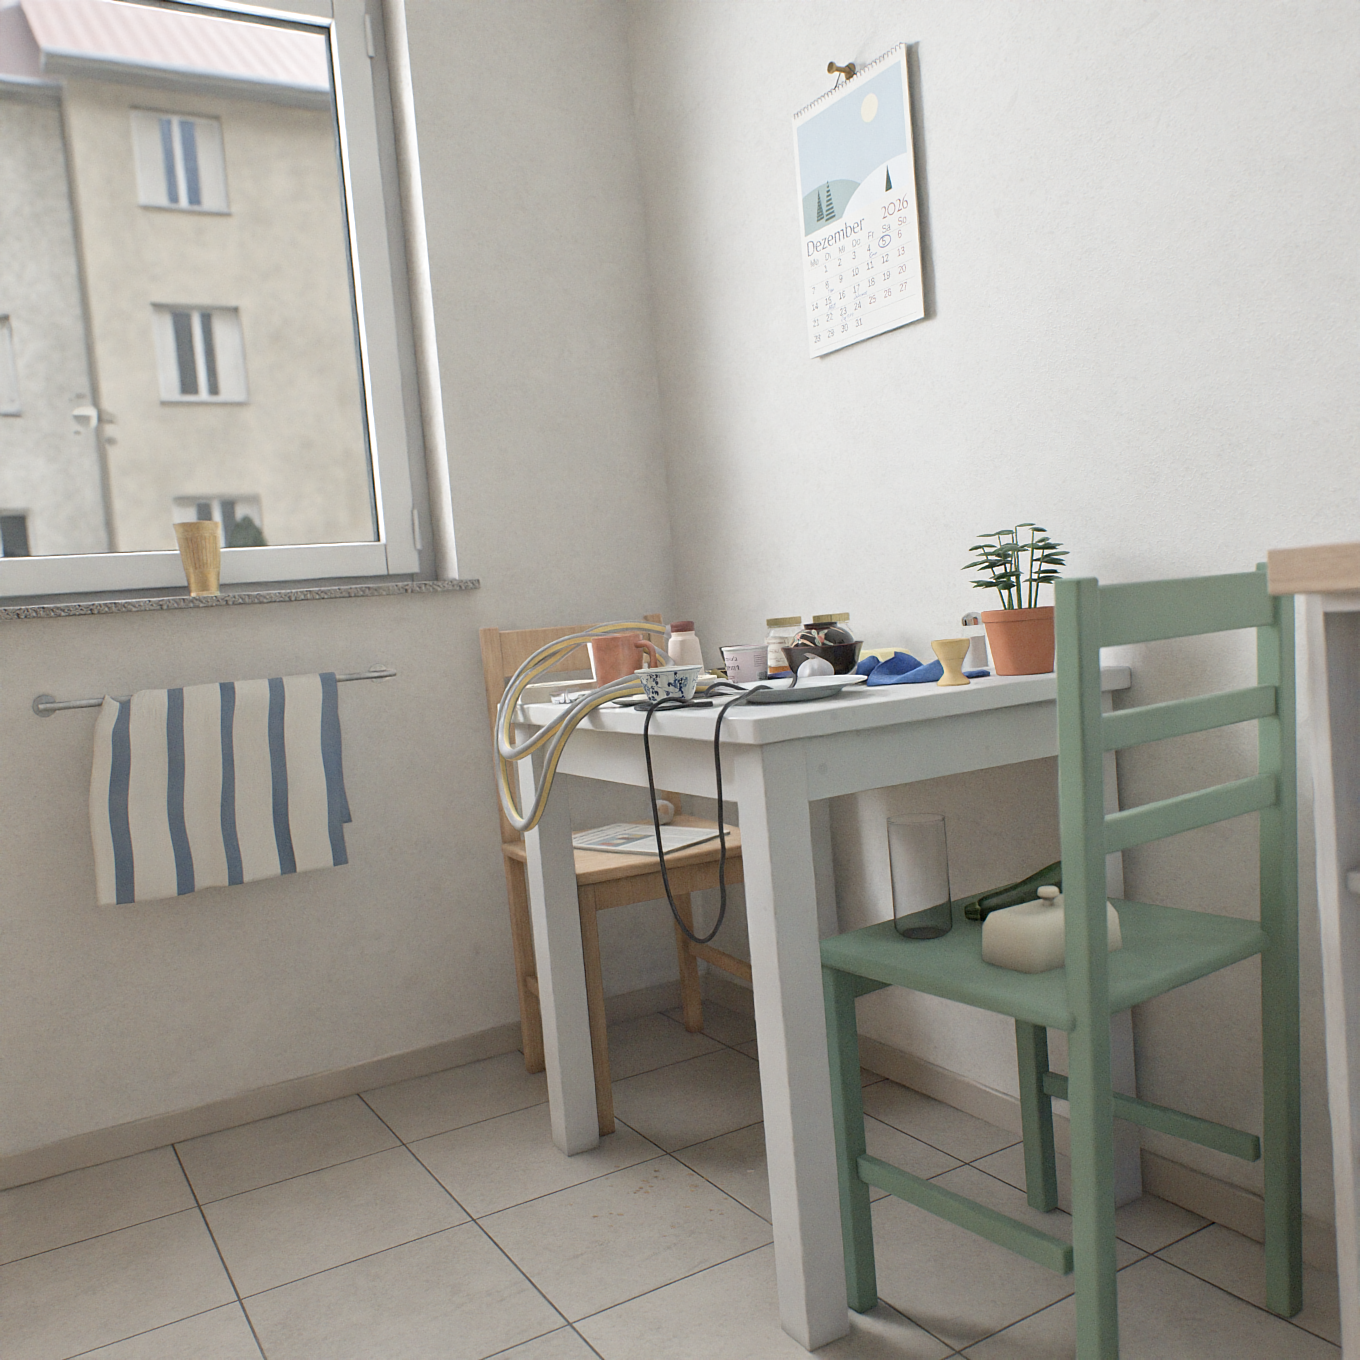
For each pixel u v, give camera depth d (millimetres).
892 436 2028
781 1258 1445
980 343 1837
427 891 2417
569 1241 1714
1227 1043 1590
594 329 2589
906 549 2027
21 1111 2062
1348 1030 1076
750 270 2326
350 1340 1517
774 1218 1450
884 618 2094
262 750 2166
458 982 2452
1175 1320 1417
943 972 1325
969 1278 1539
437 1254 1709
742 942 2604
